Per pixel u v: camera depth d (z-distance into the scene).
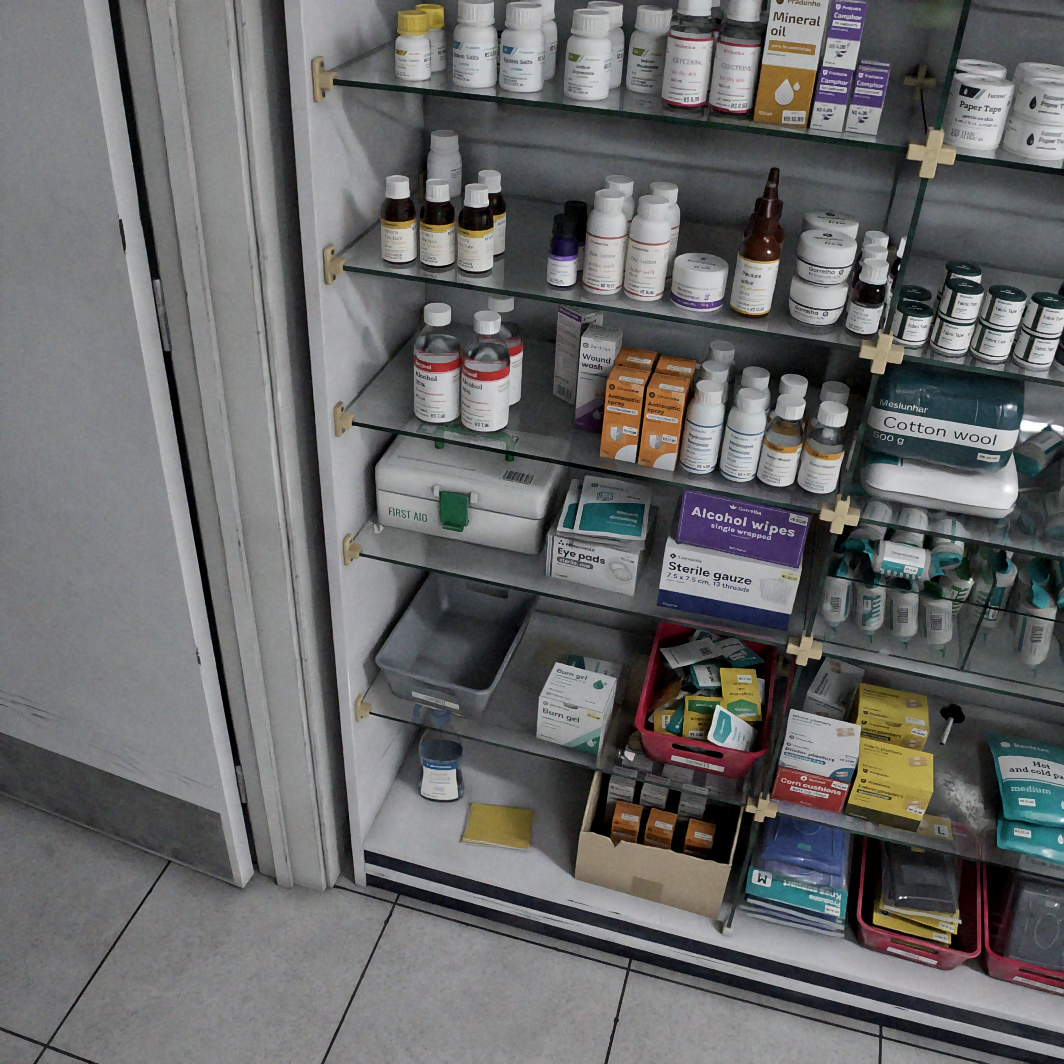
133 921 1.737
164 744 1.632
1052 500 1.334
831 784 1.425
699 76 0.983
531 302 1.476
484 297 1.492
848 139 1.240
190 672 1.505
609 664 1.665
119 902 1.766
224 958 1.692
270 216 1.141
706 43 0.967
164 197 1.131
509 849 1.749
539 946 1.736
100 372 1.245
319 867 1.762
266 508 1.341
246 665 1.505
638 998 1.667
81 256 1.159
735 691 1.524
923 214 1.262
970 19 1.133
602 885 1.694
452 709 1.572
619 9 1.025
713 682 1.540
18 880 1.789
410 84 1.307
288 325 1.236
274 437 1.284
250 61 1.036
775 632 1.673
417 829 1.774
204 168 1.098
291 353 1.259
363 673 1.583
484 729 1.967
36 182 1.125
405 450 1.435
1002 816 1.451
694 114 1.274
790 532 1.234
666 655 1.585
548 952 1.728
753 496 1.240
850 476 1.381
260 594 1.432
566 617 1.779
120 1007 1.613
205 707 1.538
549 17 1.049
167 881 1.805
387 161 1.287
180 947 1.703
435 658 1.673
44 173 1.114
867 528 1.283
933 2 1.134
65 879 1.796
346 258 1.229
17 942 1.693
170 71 1.034
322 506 1.355
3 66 1.058
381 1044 1.587
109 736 1.678
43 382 1.289
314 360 1.233
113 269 1.153
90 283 1.176
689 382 1.190
